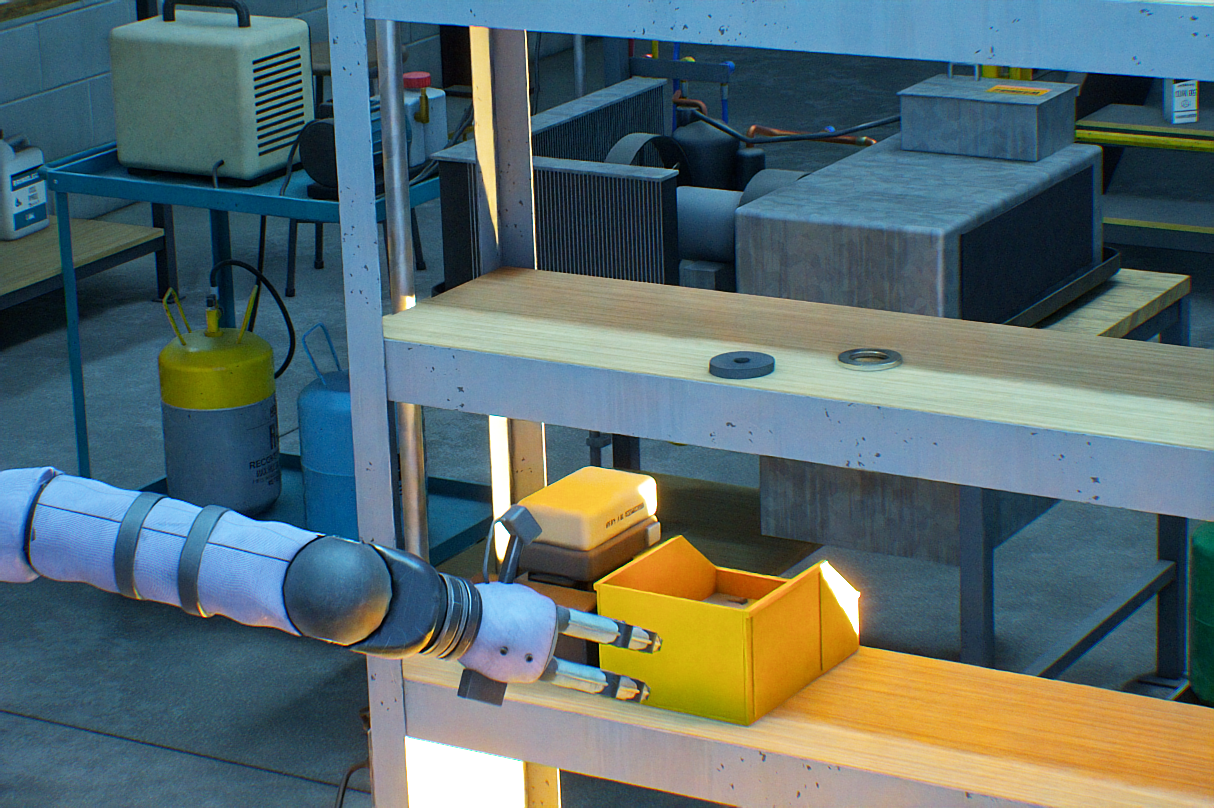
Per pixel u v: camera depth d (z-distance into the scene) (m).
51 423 7.711
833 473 5.493
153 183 6.228
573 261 5.484
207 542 2.327
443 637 2.347
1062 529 6.705
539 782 3.071
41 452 7.501
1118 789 2.533
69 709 6.018
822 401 2.528
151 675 6.160
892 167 5.523
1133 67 2.323
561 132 5.807
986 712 2.689
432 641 2.352
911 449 2.497
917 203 5.279
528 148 2.899
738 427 2.575
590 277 2.890
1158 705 2.687
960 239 5.165
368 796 5.586
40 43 9.342
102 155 6.490
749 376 2.577
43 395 7.932
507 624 2.358
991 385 2.533
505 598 2.374
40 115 9.375
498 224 2.931
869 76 11.066
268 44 6.281
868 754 2.619
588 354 2.662
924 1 2.397
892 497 5.444
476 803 2.984
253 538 2.324
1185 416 2.438
